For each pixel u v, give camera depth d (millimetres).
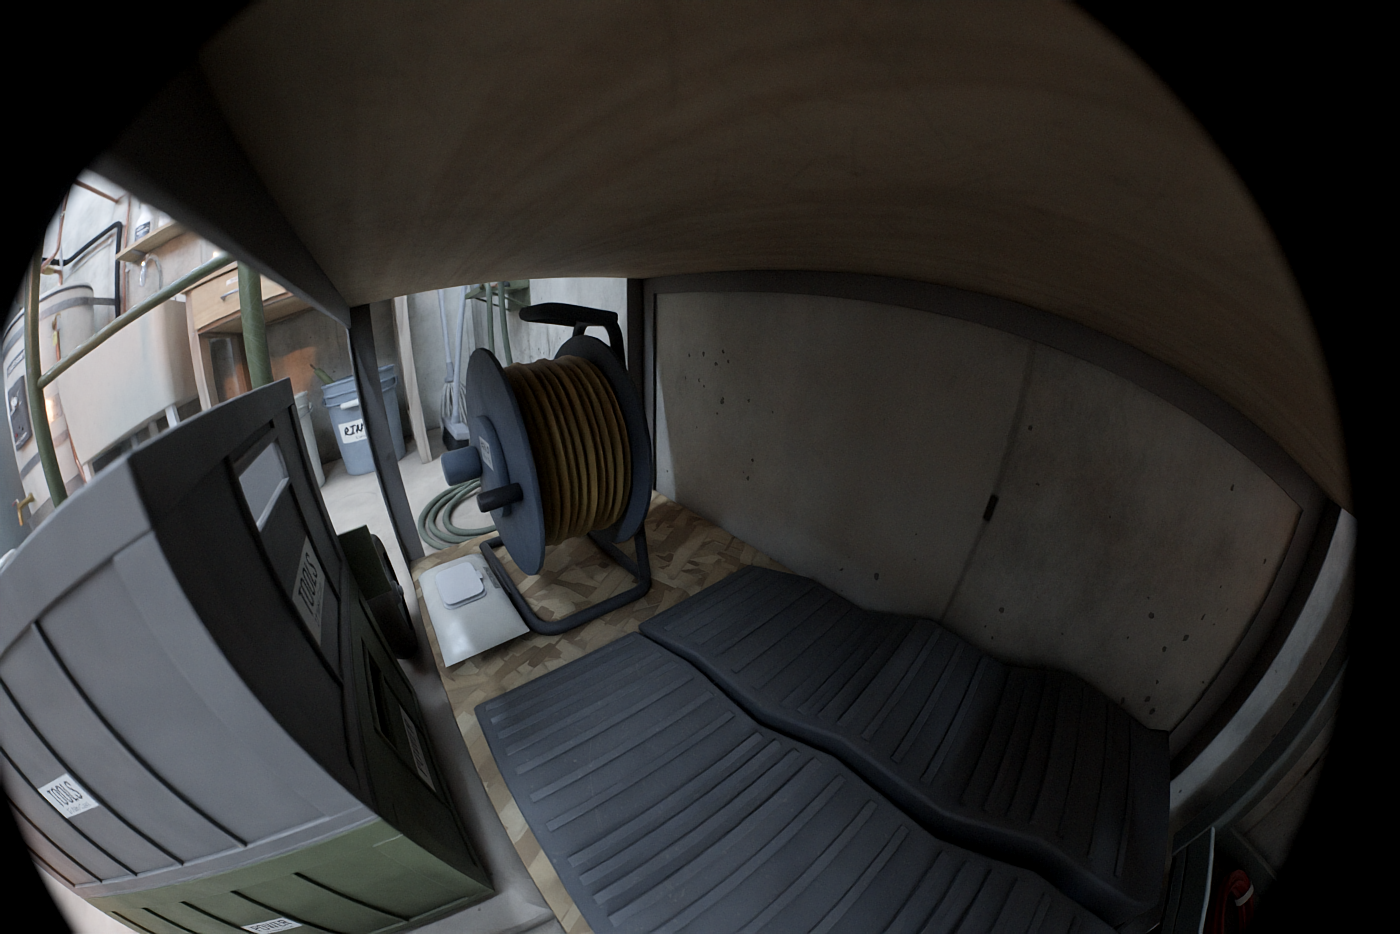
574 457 381
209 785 81
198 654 72
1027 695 250
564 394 375
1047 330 196
